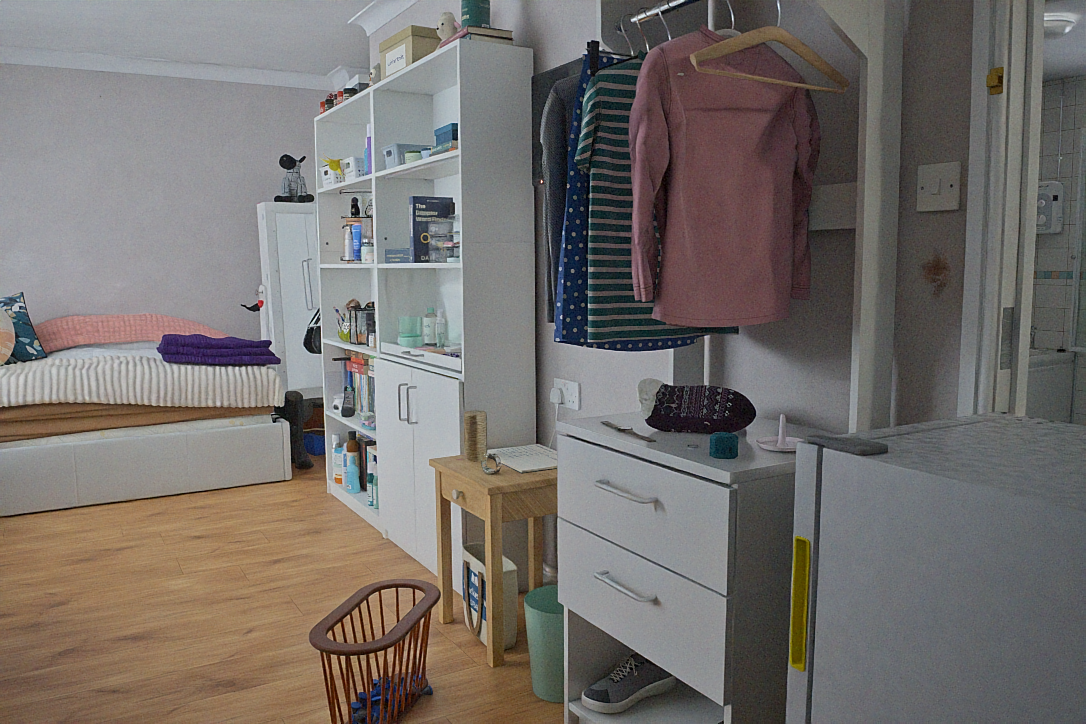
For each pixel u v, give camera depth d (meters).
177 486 4.055
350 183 3.516
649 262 1.536
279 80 5.086
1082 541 0.852
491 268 2.680
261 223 4.838
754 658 1.496
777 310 1.668
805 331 1.820
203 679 2.242
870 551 1.101
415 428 3.004
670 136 1.503
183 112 4.839
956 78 1.475
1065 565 0.869
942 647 1.010
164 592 2.847
